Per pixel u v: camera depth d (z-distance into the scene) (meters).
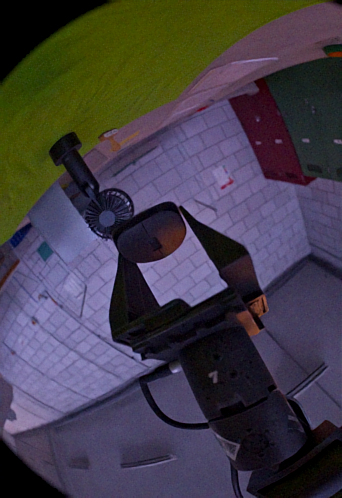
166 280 2.796
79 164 0.240
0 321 1.556
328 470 0.050
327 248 3.379
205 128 2.126
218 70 0.295
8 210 0.213
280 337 3.147
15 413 0.862
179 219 0.144
